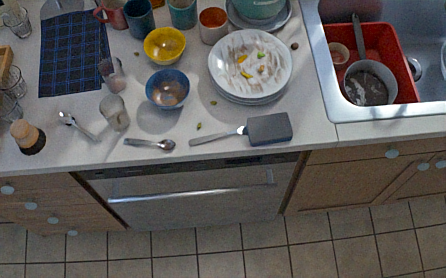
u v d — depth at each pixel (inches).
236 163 43.15
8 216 56.48
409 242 69.74
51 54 45.03
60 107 42.19
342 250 69.84
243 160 42.56
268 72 41.19
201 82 42.79
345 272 68.20
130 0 42.73
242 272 69.05
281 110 41.06
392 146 43.54
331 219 72.31
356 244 70.16
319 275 68.23
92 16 47.13
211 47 44.66
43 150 40.15
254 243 71.09
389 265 68.24
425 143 44.07
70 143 40.37
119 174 43.43
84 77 43.46
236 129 40.35
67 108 42.10
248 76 40.88
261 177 48.16
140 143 39.72
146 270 69.70
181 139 40.11
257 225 72.43
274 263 69.48
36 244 72.06
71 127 41.13
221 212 60.71
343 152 44.18
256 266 69.39
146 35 44.45
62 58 44.71
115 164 39.88
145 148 39.84
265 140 38.56
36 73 44.23
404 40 55.11
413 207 72.43
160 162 40.32
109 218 60.36
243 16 45.19
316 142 39.46
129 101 42.15
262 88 40.07
